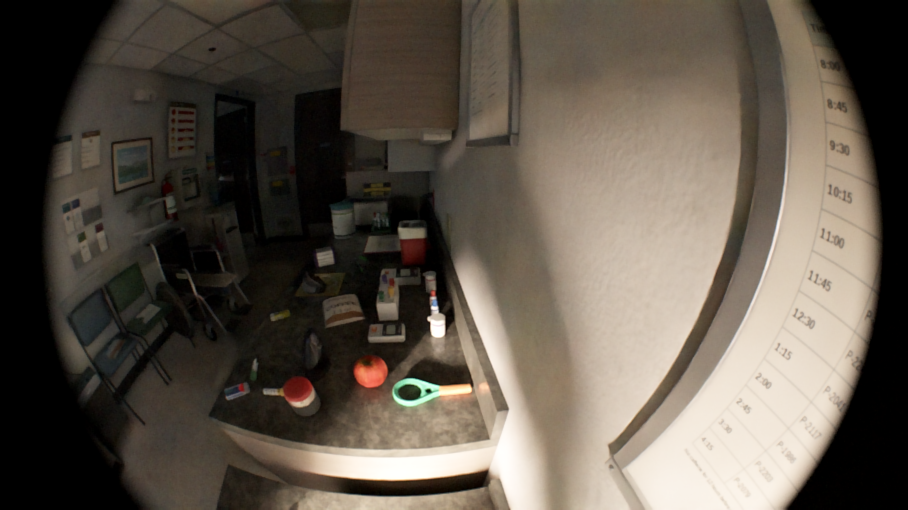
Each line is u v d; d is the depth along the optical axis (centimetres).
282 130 305.3
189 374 88.4
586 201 15.7
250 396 31.8
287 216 352.6
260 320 172.7
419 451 31.0
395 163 118.8
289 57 177.7
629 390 10.7
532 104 21.7
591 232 15.4
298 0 94.7
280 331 53.1
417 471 34.7
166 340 102.0
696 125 6.6
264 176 321.3
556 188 19.5
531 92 21.5
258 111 279.5
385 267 94.6
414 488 39.6
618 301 12.7
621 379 11.5
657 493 5.2
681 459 5.1
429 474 36.2
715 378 5.2
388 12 44.7
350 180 162.7
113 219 50.9
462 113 54.2
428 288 78.0
